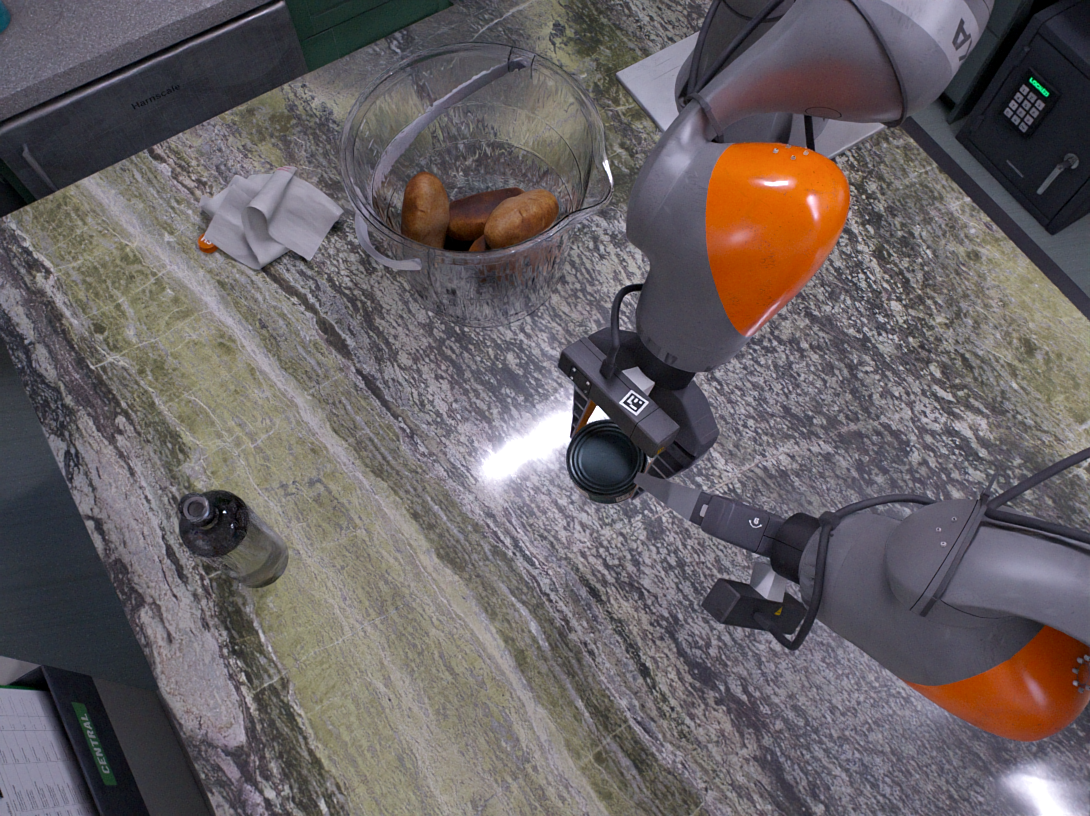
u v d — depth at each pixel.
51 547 2.054
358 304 1.267
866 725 1.051
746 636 1.091
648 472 0.891
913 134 1.380
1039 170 2.288
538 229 1.190
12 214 1.328
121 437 1.193
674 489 0.809
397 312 1.262
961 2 0.639
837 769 1.033
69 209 1.331
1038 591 0.567
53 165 1.567
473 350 1.239
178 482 1.168
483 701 1.064
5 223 1.322
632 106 1.399
